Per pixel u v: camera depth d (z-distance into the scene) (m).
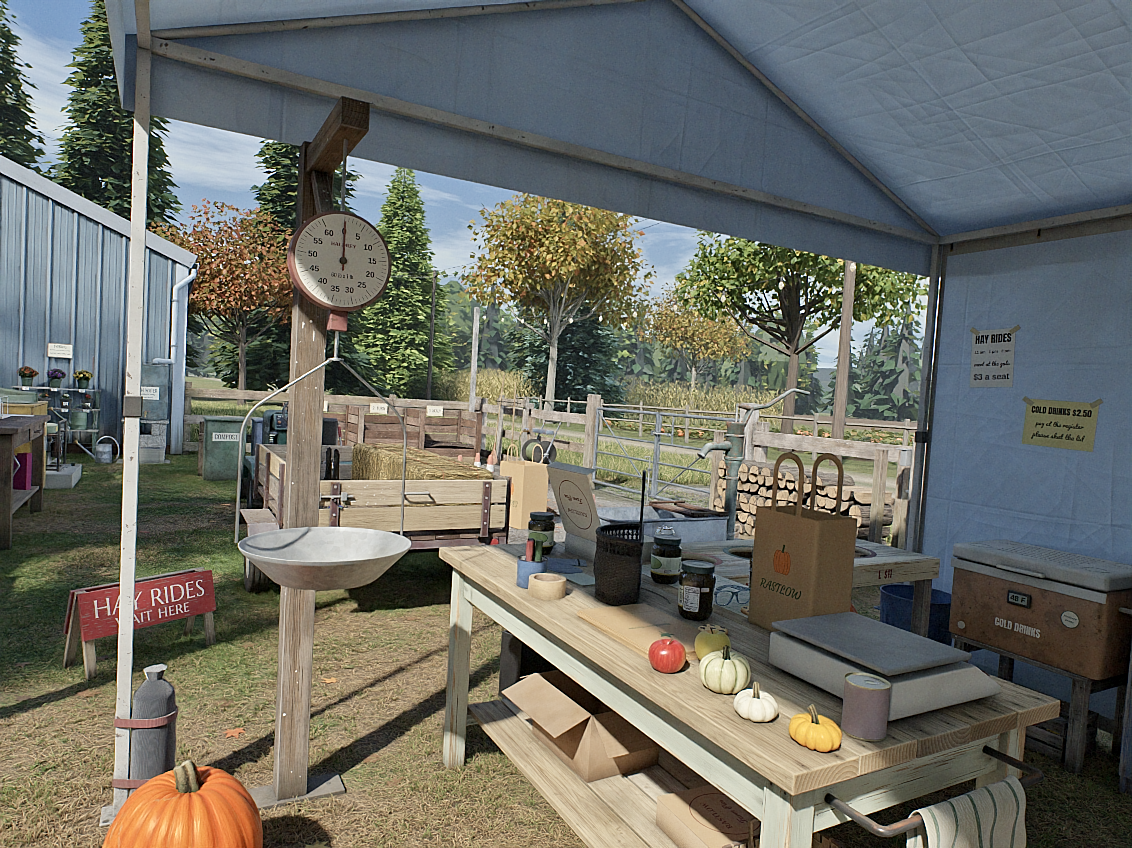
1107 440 3.099
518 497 7.060
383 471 4.975
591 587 2.133
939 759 1.389
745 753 1.206
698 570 1.854
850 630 1.515
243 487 7.612
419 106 2.421
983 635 3.070
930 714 1.369
